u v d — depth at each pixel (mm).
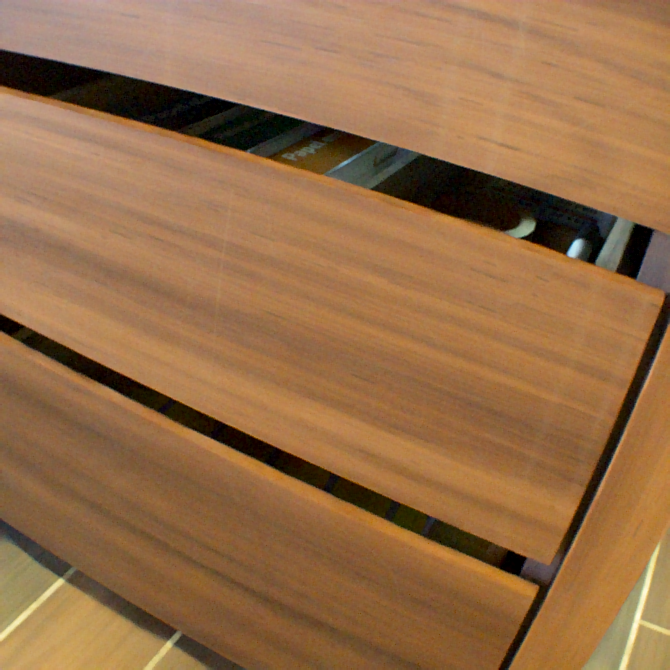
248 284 406
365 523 448
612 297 313
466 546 696
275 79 342
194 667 681
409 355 377
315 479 673
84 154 420
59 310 495
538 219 690
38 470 609
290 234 378
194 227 406
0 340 551
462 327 356
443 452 395
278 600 528
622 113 277
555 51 278
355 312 381
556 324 332
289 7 321
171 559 571
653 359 323
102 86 608
